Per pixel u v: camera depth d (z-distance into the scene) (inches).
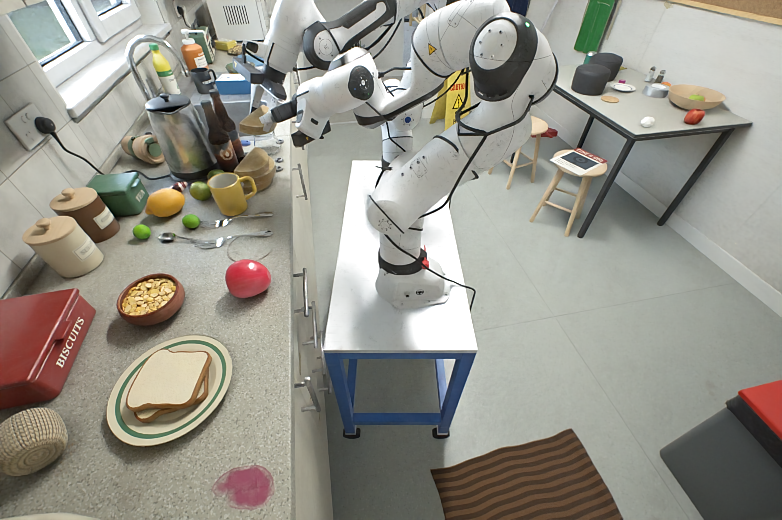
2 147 30.19
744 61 71.36
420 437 54.49
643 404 58.32
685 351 65.50
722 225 79.88
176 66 71.71
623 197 101.70
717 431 43.01
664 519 47.15
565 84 86.62
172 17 73.47
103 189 35.62
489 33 20.03
